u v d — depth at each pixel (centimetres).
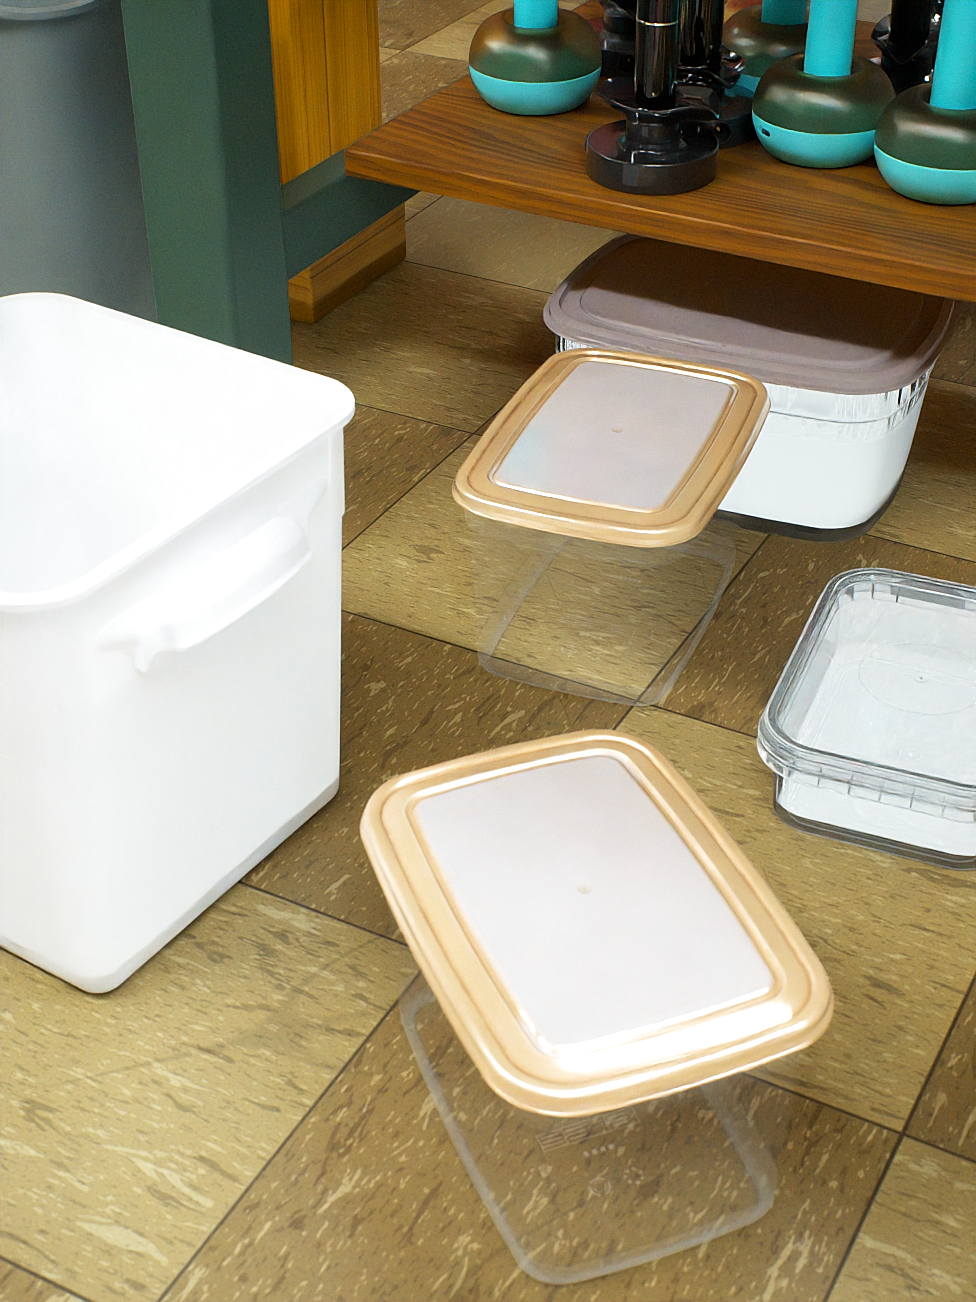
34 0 135.1
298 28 137.1
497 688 109.3
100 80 118.9
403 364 142.4
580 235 161.9
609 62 132.1
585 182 117.4
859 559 120.4
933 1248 78.0
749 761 103.8
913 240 110.1
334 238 124.1
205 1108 84.0
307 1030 87.8
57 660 77.1
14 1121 83.5
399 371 141.5
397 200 129.9
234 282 112.5
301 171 142.4
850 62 117.7
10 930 89.7
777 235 110.9
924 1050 86.8
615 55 131.7
